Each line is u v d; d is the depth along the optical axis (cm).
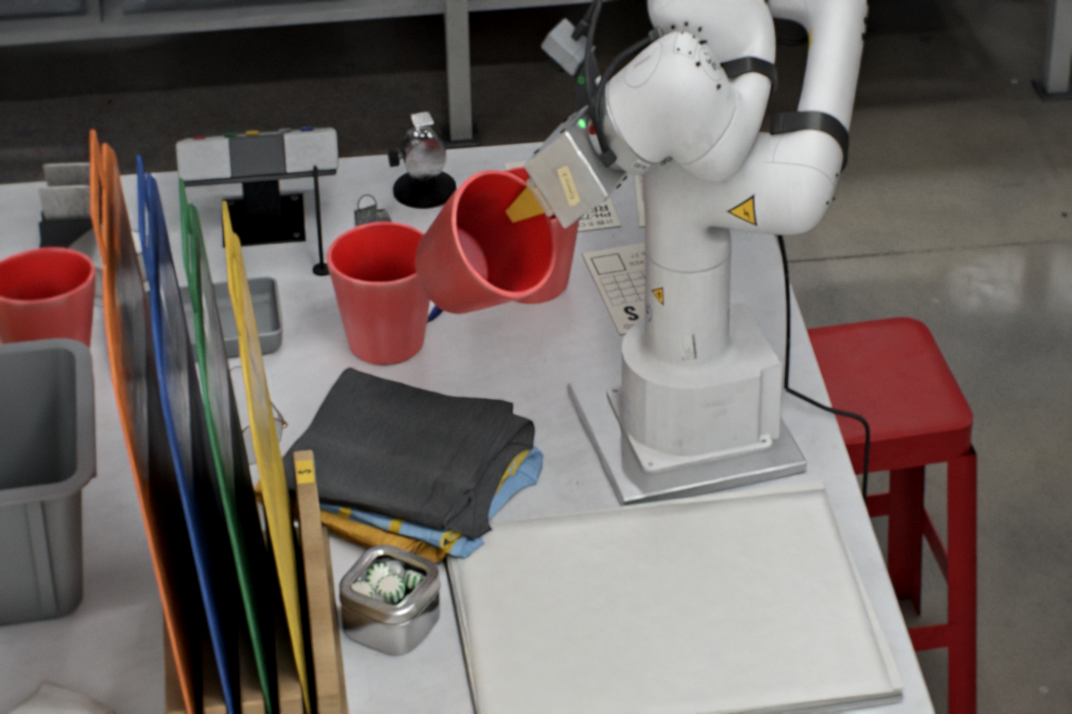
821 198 221.4
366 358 249.5
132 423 186.1
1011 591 365.7
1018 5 508.4
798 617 216.7
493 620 217.0
